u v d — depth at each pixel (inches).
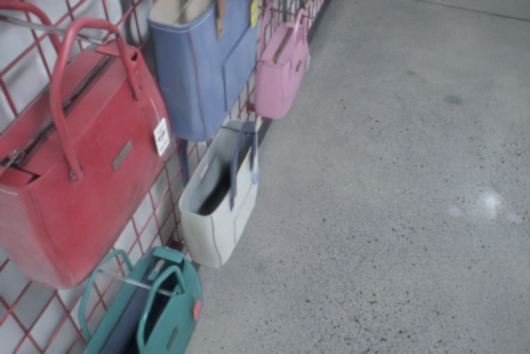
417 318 64.01
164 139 26.06
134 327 41.57
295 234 71.84
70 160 19.77
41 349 33.72
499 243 71.69
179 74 31.11
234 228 47.02
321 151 82.63
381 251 70.34
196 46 29.69
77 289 38.77
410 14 110.00
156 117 25.74
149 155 25.55
